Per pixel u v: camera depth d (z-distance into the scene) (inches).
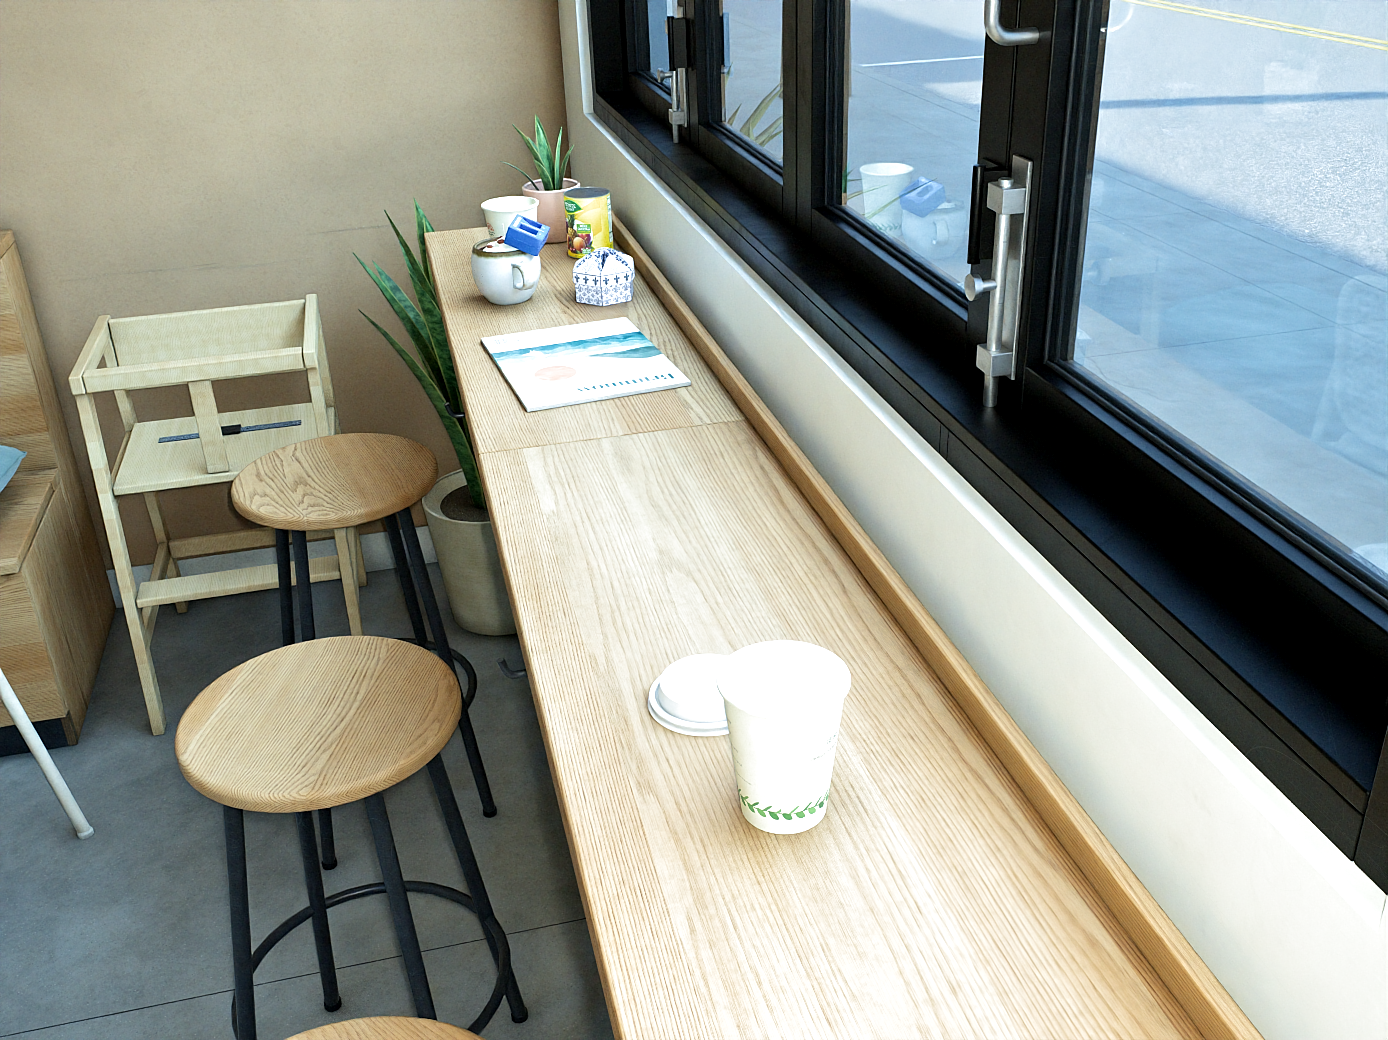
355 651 66.02
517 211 80.28
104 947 83.96
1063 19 37.78
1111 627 34.88
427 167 111.61
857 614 45.61
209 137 106.47
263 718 61.29
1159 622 32.61
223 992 80.31
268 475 85.13
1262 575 31.85
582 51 101.46
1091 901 33.10
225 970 81.89
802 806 35.23
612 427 60.86
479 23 107.62
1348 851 26.79
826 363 52.94
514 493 55.01
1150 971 31.02
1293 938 27.70
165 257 109.69
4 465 103.03
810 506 53.04
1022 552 38.64
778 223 65.47
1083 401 39.67
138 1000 79.97
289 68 105.67
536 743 101.50
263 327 107.71
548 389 64.72
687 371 66.93
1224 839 29.72
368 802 59.02
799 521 51.92
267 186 109.18
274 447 103.68
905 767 38.08
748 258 65.09
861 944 32.08
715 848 35.29
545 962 81.60
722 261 67.03
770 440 57.71
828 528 51.32
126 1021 78.56
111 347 105.38
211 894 87.92
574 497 54.49
